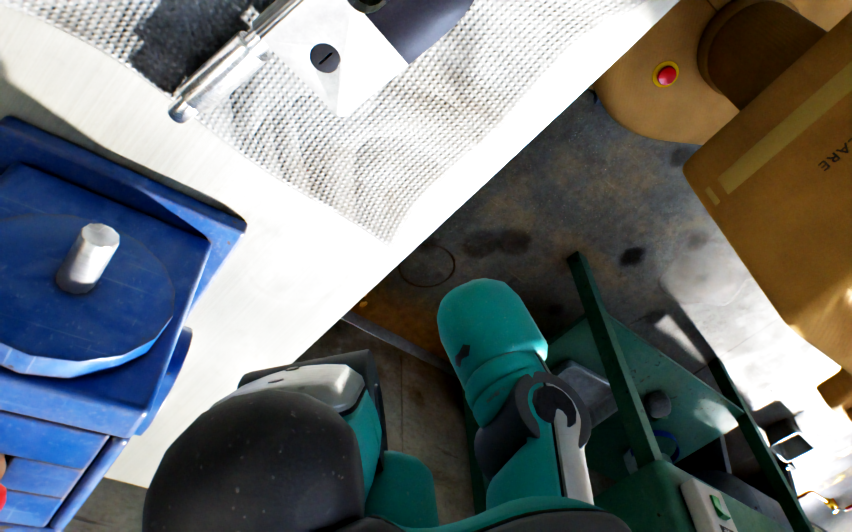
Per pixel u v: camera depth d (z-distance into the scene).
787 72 0.704
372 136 0.331
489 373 0.157
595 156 1.448
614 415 1.745
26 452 0.257
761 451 1.753
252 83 0.304
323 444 0.071
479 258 1.589
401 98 0.320
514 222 1.533
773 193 0.638
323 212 0.358
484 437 0.156
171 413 0.444
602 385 1.644
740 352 2.011
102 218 0.305
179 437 0.071
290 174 0.337
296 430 0.070
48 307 0.245
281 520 0.065
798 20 0.897
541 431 0.144
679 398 1.742
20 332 0.232
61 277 0.251
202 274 0.357
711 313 1.867
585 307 1.486
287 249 0.370
